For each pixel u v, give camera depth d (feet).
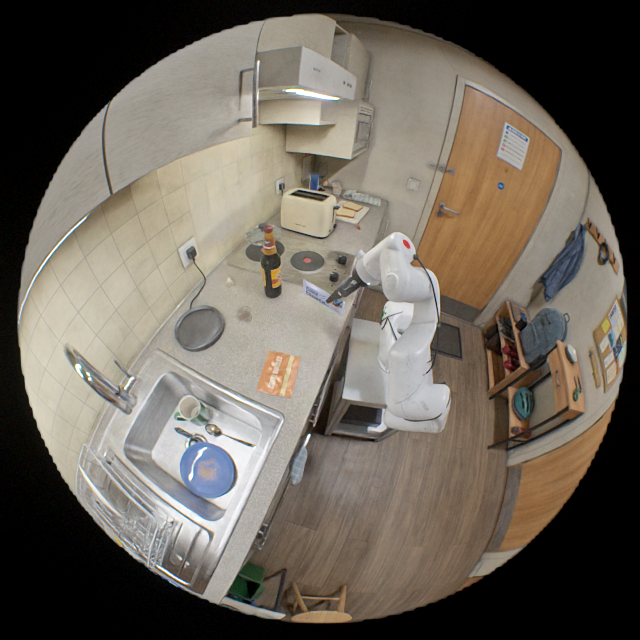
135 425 1.595
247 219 3.364
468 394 5.210
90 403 1.334
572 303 3.249
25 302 0.424
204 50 0.386
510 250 4.578
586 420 1.758
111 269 1.426
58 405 0.865
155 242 1.857
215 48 0.432
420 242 5.623
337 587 2.159
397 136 3.829
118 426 1.490
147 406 1.765
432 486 3.742
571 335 3.140
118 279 1.541
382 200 5.087
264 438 1.726
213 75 0.650
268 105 2.231
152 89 0.392
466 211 4.481
